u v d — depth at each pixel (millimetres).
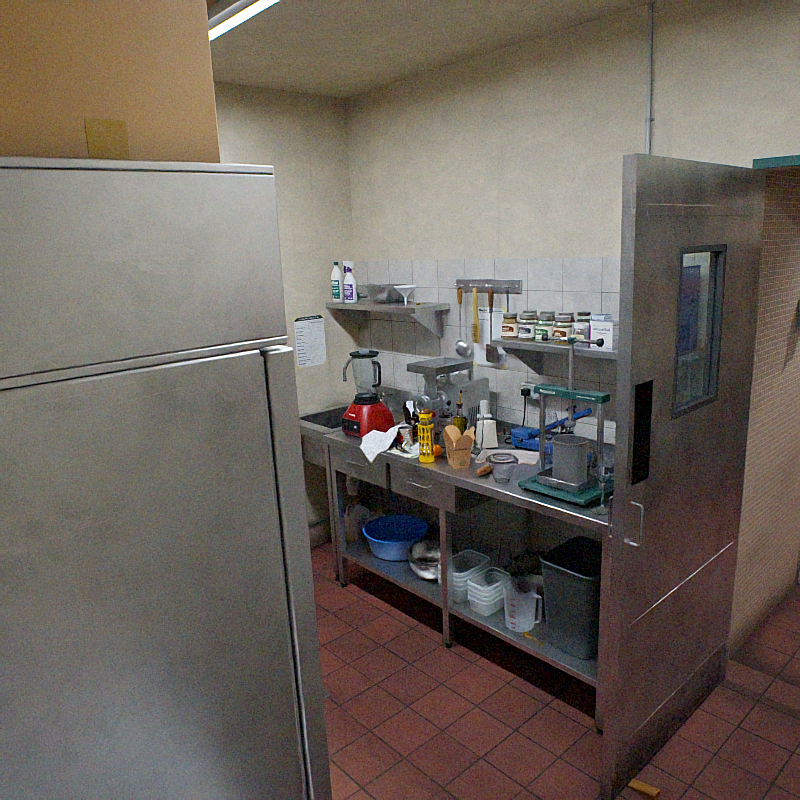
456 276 3435
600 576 2437
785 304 2683
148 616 834
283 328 909
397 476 3061
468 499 2849
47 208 690
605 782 2131
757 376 2578
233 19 2204
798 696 2582
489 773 2296
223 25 2258
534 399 3204
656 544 2064
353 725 2566
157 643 848
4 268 672
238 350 868
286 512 965
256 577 937
